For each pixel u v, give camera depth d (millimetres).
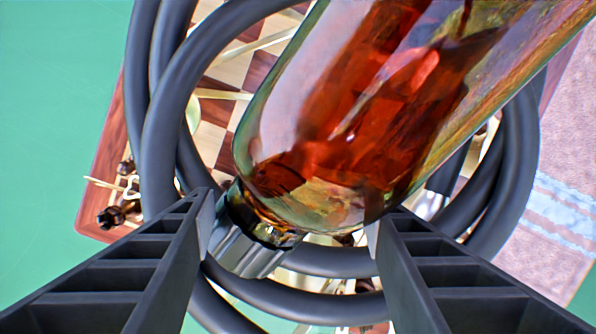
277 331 332
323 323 201
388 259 94
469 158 275
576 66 295
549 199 311
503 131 209
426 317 68
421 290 74
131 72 215
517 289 75
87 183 281
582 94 298
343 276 195
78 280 77
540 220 314
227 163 277
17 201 313
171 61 190
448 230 208
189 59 189
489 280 82
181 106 190
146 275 80
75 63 297
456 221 210
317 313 199
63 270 322
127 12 291
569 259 319
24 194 312
